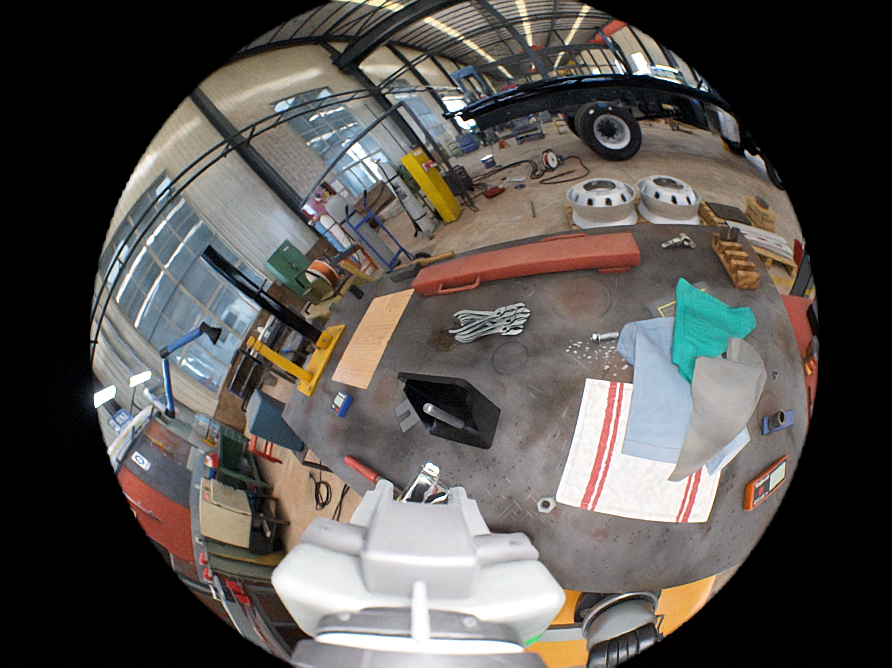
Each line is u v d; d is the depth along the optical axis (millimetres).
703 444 149
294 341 1430
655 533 133
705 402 178
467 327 485
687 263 291
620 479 213
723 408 148
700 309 237
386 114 1931
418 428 444
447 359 510
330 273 1525
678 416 198
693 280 271
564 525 219
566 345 378
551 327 415
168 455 897
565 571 169
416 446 421
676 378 221
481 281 575
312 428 653
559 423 313
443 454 384
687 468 147
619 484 210
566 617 142
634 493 189
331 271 1531
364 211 7228
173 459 957
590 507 214
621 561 136
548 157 2487
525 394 372
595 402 296
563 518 226
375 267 3572
